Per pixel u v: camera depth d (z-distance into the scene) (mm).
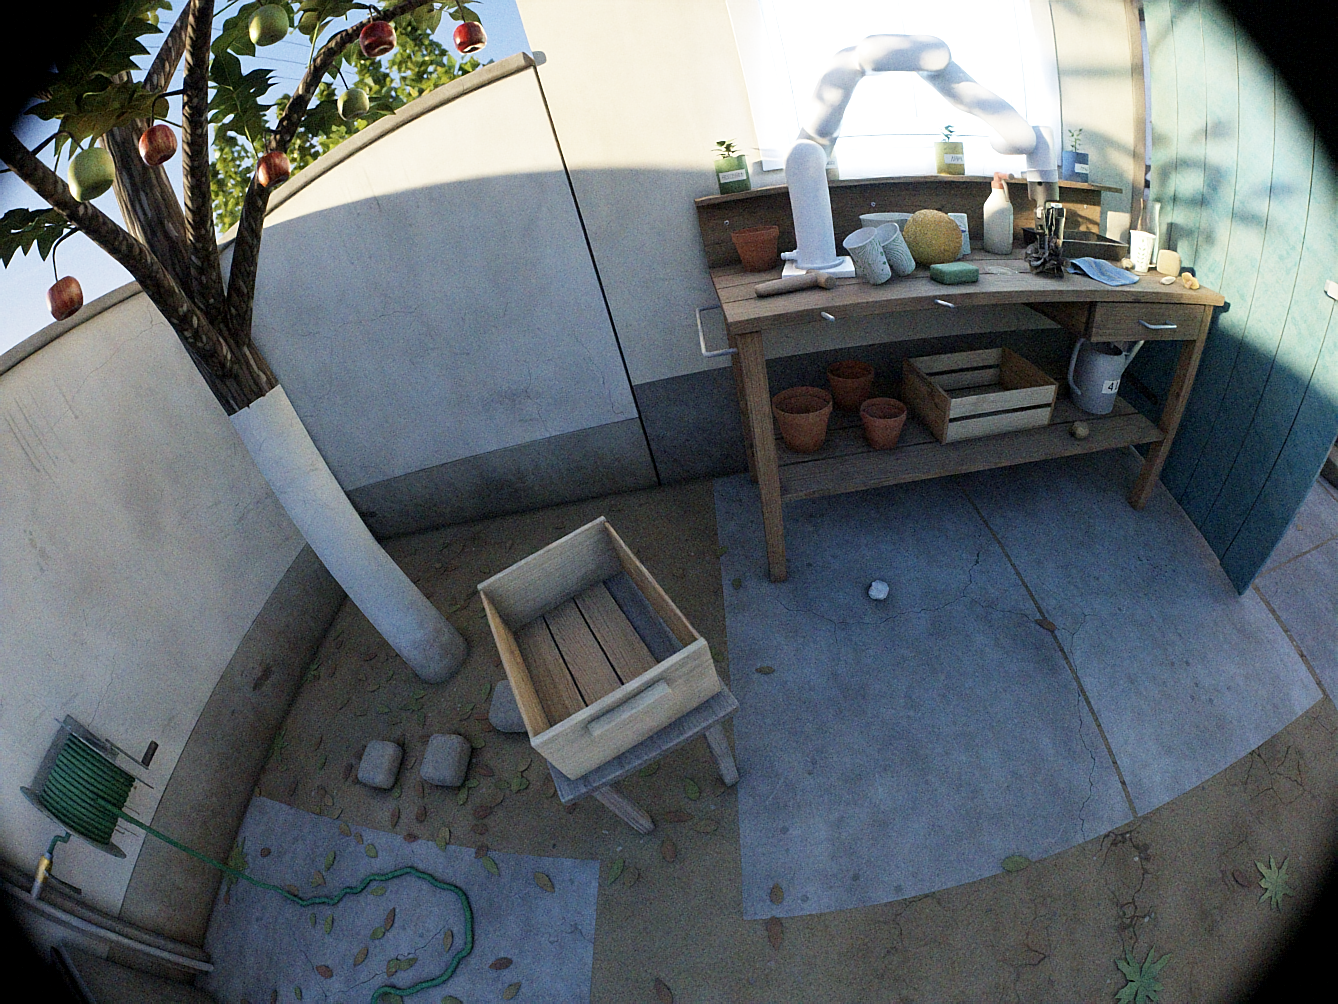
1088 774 691
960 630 1079
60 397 625
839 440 1291
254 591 1361
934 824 758
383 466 1841
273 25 259
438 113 977
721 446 1758
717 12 806
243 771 1112
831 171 1011
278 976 634
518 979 680
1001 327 1356
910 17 749
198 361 660
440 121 995
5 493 455
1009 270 856
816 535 1475
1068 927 487
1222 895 333
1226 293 663
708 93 973
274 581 1465
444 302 1389
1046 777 732
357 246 1230
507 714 1132
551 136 1057
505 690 1191
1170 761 607
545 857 900
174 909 637
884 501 1511
